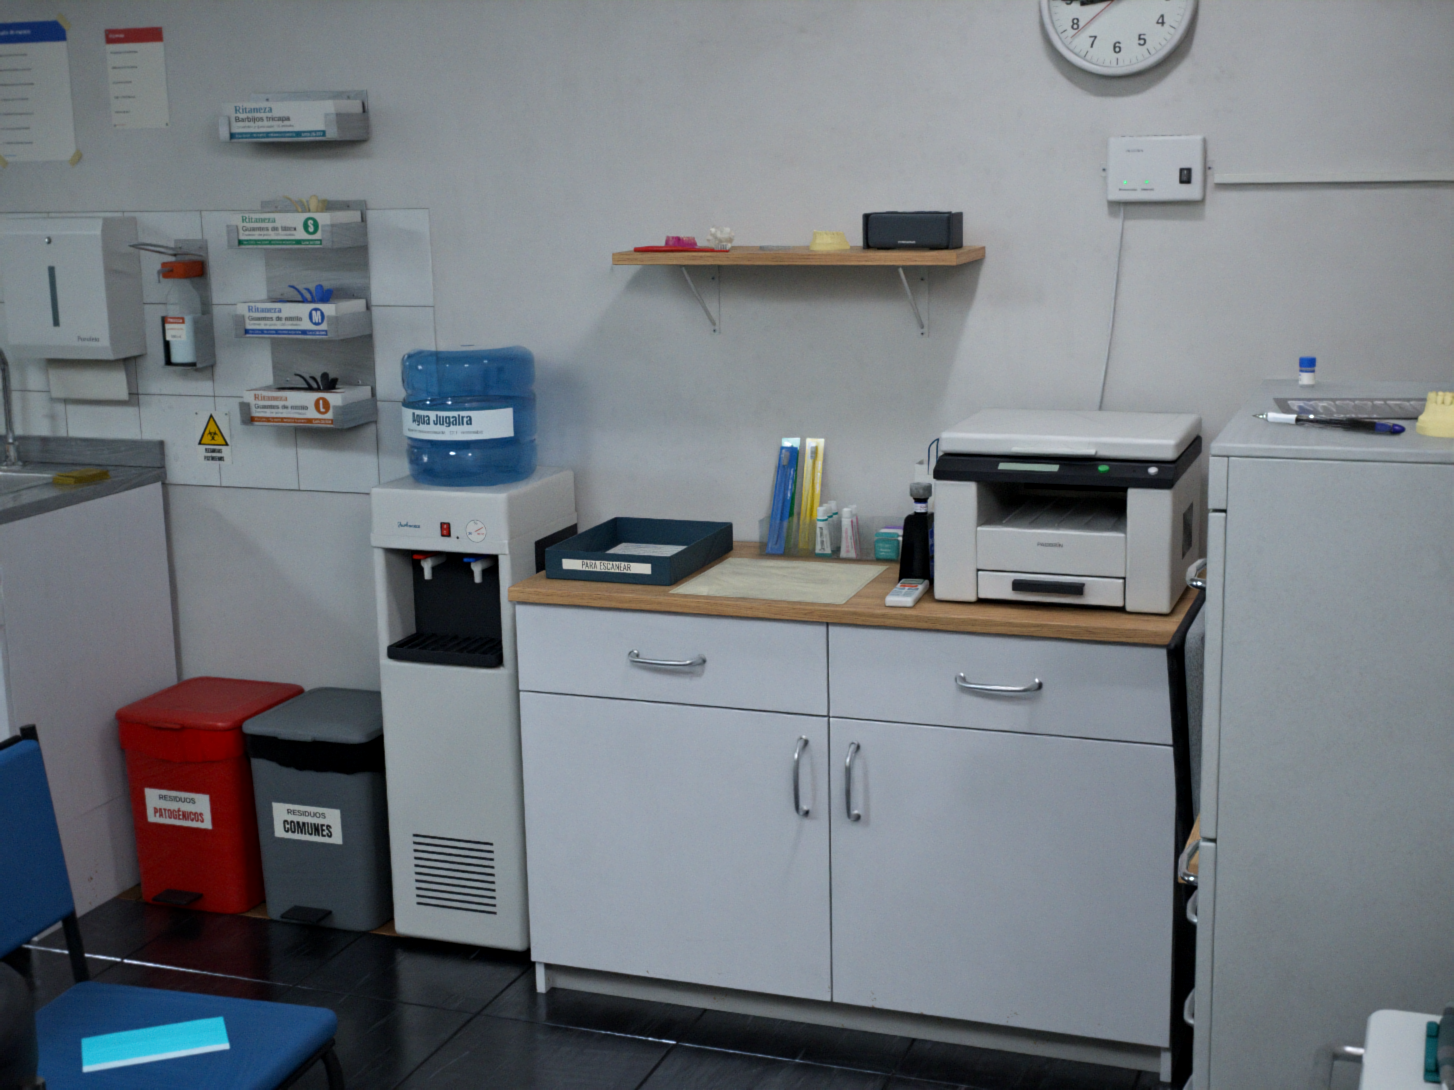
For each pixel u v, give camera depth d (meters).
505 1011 3.685
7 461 4.420
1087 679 3.245
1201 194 3.475
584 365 3.991
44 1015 2.582
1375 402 1.922
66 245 4.213
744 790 3.505
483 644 3.873
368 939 4.034
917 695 3.355
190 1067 2.427
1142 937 3.299
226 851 4.142
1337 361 3.479
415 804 3.929
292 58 4.088
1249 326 3.520
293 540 4.319
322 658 4.352
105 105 4.269
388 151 4.052
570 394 4.015
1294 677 1.721
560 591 3.534
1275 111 3.434
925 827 3.397
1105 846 3.290
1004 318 3.672
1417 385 2.050
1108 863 3.294
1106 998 3.342
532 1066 3.463
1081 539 3.271
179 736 4.110
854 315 3.772
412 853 3.954
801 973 3.537
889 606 3.361
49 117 4.324
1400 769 1.704
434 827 3.924
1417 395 1.975
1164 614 3.265
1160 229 3.541
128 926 4.129
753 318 3.845
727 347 3.876
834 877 3.476
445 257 4.054
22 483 4.342
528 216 3.970
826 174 3.737
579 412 4.016
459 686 3.839
